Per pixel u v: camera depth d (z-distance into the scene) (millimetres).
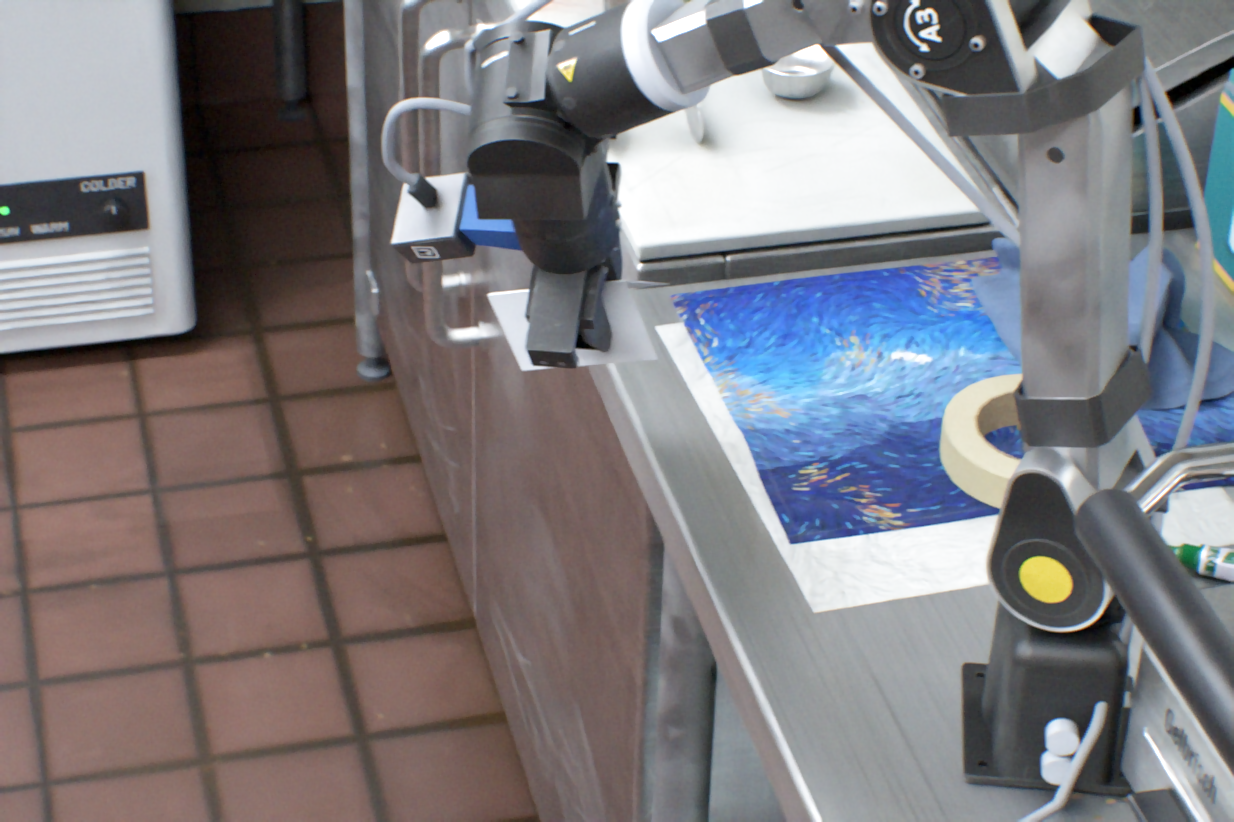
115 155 3142
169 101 3124
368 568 2974
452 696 2796
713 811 2038
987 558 1298
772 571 1490
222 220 3602
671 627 1812
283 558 2985
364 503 3075
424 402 2828
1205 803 1218
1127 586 1100
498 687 2574
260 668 2827
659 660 1944
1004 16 1156
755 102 1918
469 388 2535
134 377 3281
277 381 3281
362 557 2990
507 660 2504
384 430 3198
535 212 1353
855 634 1446
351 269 3505
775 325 1701
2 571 2955
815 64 1937
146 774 2686
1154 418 1623
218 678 2812
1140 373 1280
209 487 3094
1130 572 1102
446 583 2954
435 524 3044
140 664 2827
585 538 2081
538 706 2371
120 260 3220
